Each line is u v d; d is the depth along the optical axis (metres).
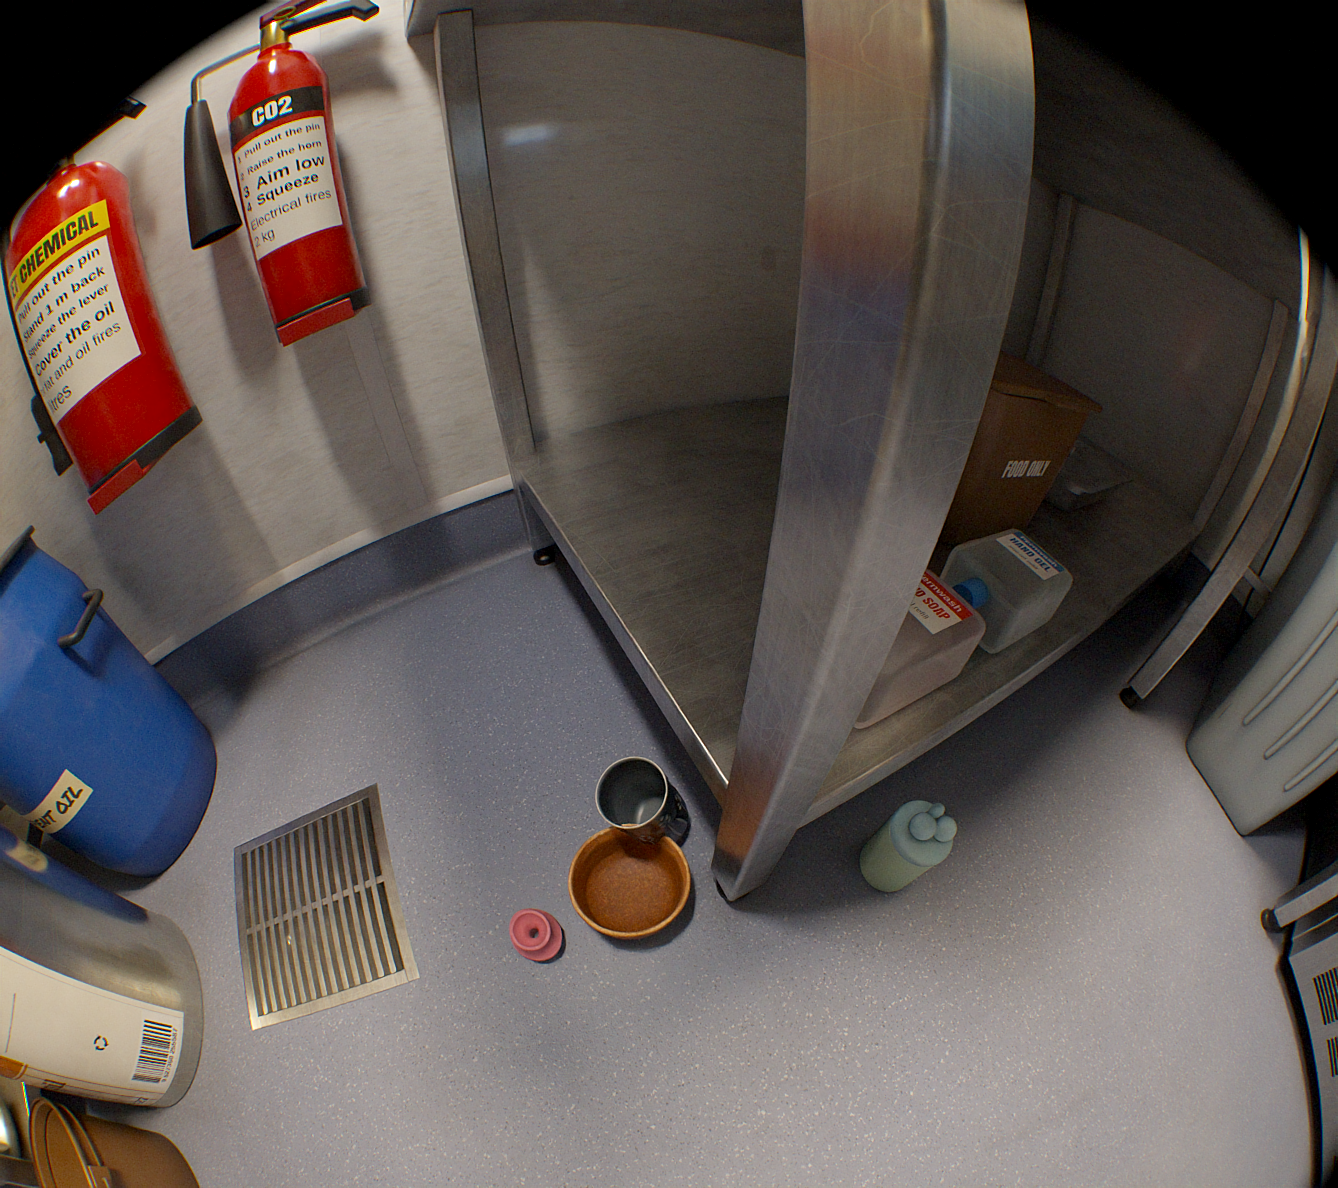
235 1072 0.329
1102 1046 0.307
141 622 0.490
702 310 0.578
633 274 0.498
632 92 0.252
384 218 0.305
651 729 0.575
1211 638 0.655
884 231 0.057
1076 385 0.755
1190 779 0.471
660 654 0.373
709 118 0.306
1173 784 0.472
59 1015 0.156
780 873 0.469
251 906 0.450
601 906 0.446
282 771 0.560
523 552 0.787
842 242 0.067
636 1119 0.341
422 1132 0.325
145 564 0.441
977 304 0.065
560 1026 0.392
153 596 0.480
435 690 0.625
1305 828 0.352
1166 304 0.369
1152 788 0.475
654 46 0.183
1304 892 0.222
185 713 0.506
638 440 0.606
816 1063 0.360
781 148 0.360
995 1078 0.321
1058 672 0.603
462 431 0.591
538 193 0.356
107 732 0.342
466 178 0.275
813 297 0.084
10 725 0.200
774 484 0.523
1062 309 0.648
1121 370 0.607
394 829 0.511
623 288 0.512
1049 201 0.415
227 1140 0.275
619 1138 0.331
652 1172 0.311
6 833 0.176
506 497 0.705
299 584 0.627
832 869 0.468
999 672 0.352
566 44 0.161
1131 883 0.407
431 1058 0.370
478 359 0.518
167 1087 0.269
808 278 0.081
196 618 0.554
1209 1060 0.234
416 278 0.391
